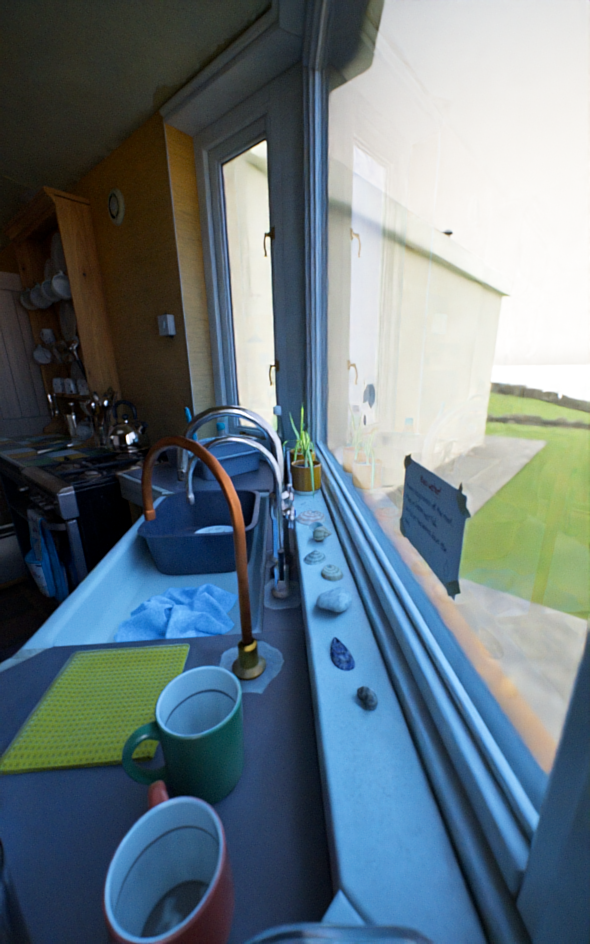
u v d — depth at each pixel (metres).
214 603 0.780
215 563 0.944
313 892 0.292
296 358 1.401
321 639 0.450
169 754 0.331
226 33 1.084
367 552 0.570
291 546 0.859
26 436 2.477
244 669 0.498
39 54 1.207
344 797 0.284
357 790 0.289
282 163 1.242
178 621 0.717
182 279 1.561
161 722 0.333
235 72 1.163
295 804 0.351
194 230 1.562
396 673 0.381
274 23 1.019
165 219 1.527
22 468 1.672
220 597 0.842
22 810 0.349
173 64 1.199
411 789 0.289
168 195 1.479
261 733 0.420
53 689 0.466
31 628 1.993
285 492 0.756
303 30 1.024
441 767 0.289
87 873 0.305
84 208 1.879
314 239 1.187
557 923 0.159
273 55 1.101
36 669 0.515
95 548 1.497
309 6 0.919
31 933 0.273
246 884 0.297
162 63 1.199
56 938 0.270
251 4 1.001
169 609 0.771
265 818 0.341
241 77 1.183
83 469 1.530
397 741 0.326
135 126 1.488
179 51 1.153
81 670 0.498
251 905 0.285
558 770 0.174
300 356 1.386
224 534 0.897
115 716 0.434
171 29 1.087
